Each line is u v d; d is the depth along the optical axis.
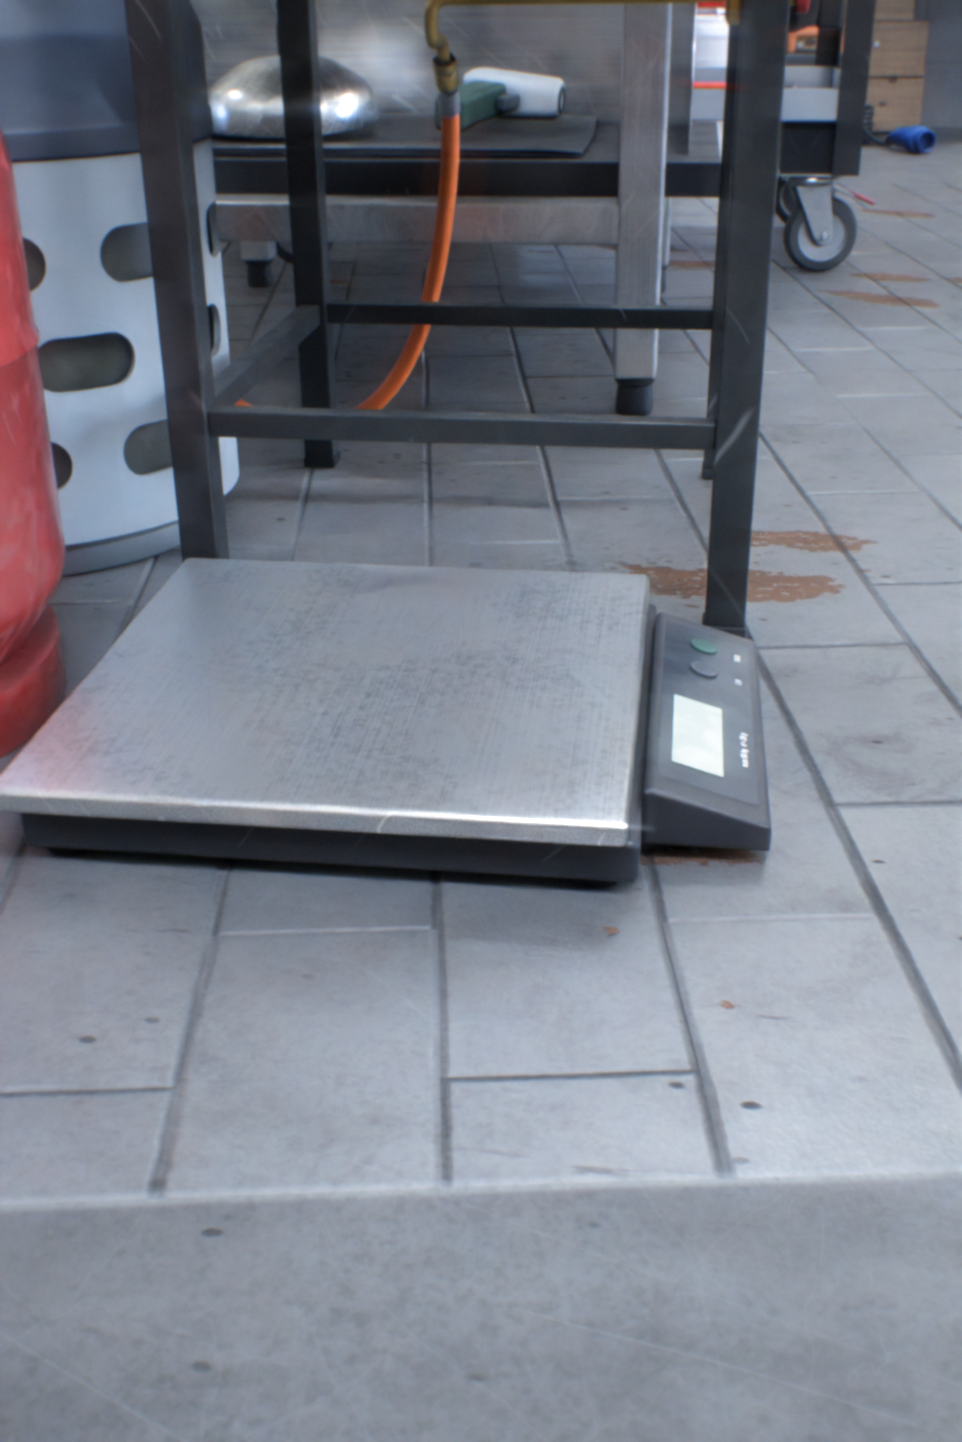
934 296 1.932
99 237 0.971
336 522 1.167
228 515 1.185
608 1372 0.460
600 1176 0.535
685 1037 0.605
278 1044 0.602
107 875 0.716
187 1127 0.559
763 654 0.938
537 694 0.783
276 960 0.653
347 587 0.920
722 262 1.178
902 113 3.711
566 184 1.391
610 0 1.085
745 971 0.642
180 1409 0.450
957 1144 0.547
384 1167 0.540
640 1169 0.537
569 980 0.639
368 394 1.516
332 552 1.108
